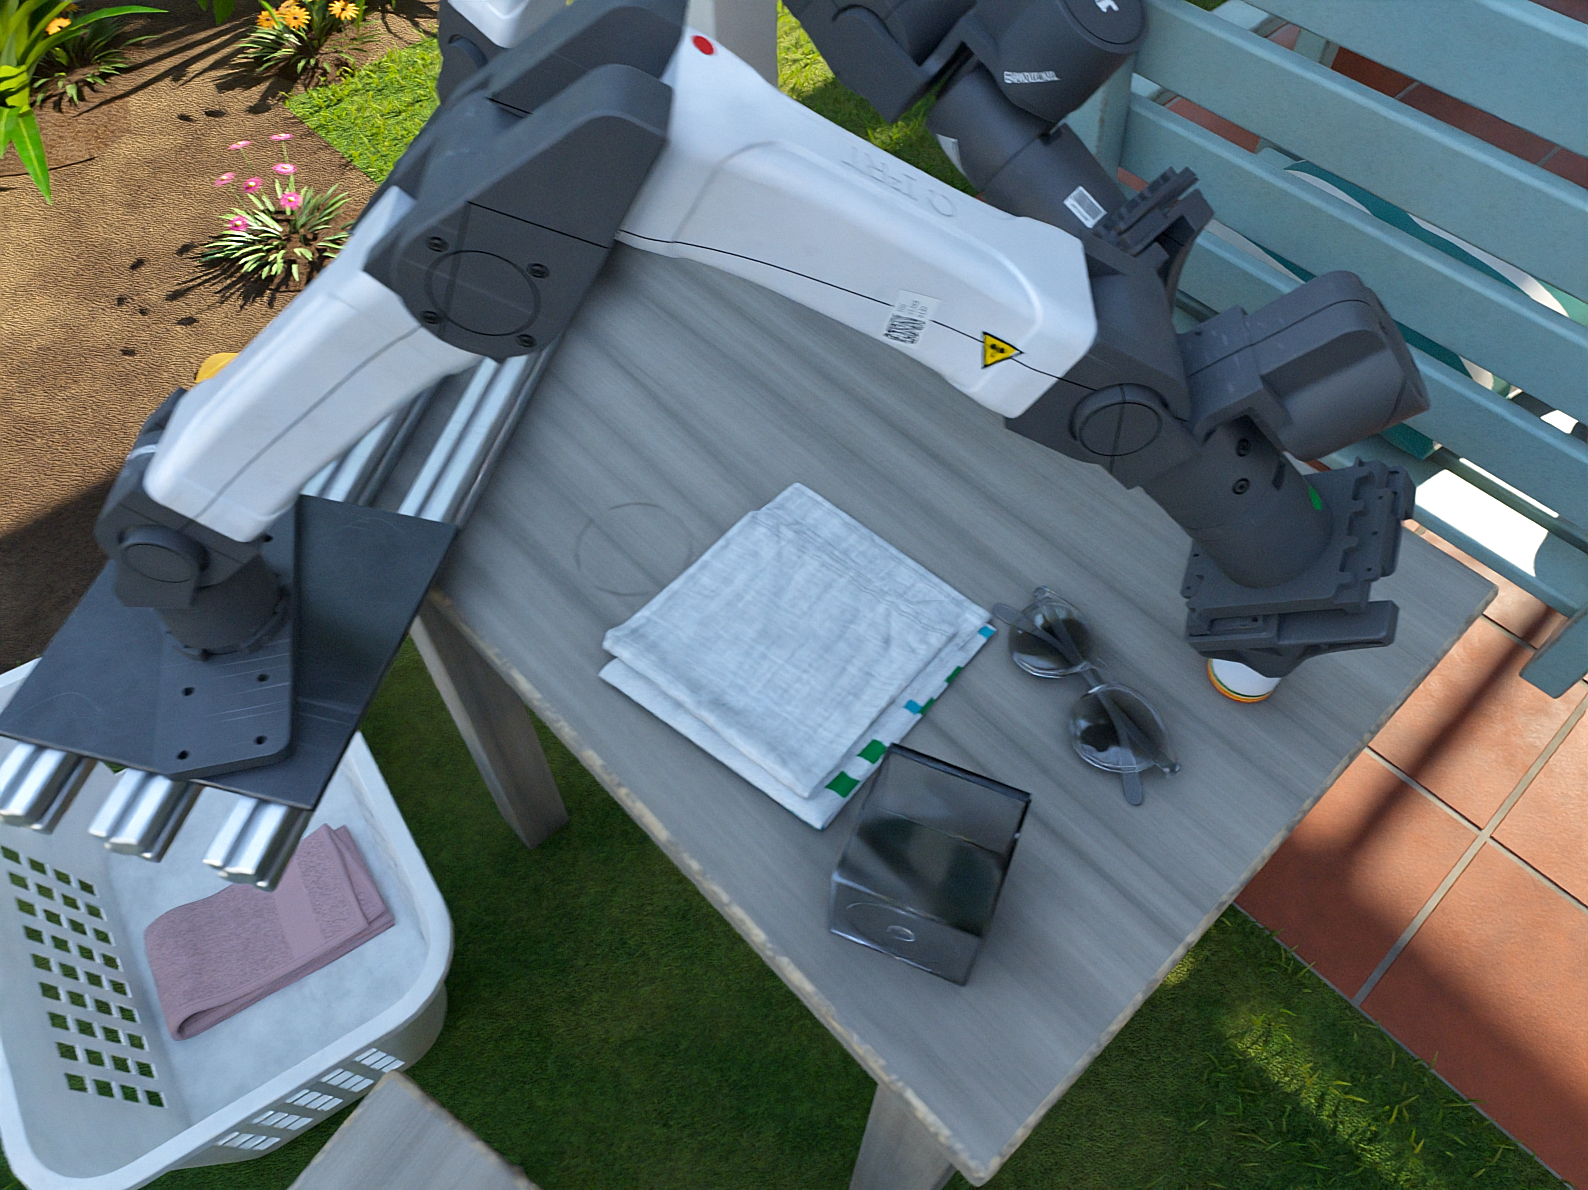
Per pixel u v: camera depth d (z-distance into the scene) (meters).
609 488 0.783
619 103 0.354
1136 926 0.612
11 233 2.082
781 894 0.622
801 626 0.709
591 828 1.434
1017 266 0.434
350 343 0.460
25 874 1.228
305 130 2.258
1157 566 0.746
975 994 0.592
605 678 0.691
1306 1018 1.304
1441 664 1.567
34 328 1.942
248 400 0.492
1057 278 0.445
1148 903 0.619
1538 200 0.816
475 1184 0.804
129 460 0.565
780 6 2.495
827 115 2.286
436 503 0.737
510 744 1.225
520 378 0.805
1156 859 0.633
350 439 0.510
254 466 0.524
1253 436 0.512
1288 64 0.893
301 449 0.516
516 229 0.388
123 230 2.087
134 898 1.379
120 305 1.974
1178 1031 1.296
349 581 0.695
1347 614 0.553
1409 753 1.491
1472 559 1.667
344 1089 1.183
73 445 1.794
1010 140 0.597
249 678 0.645
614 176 0.370
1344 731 0.678
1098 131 1.035
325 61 2.375
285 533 0.703
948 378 0.467
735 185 0.392
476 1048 1.286
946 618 0.717
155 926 1.327
